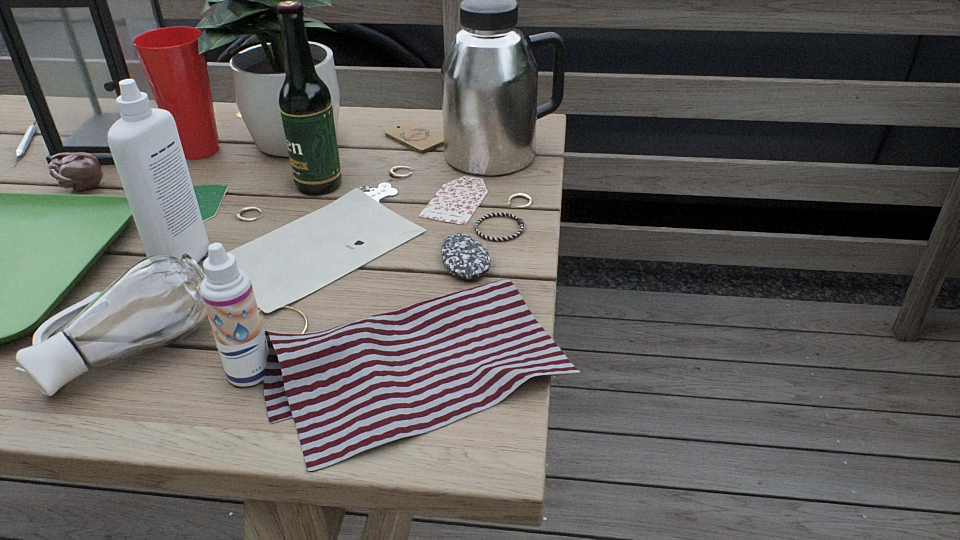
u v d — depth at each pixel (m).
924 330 1.800
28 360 0.607
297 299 0.739
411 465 0.570
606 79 1.624
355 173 0.958
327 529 0.615
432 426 0.600
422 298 0.740
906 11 1.466
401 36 1.799
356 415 0.602
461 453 0.578
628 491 1.432
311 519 0.604
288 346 0.629
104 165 0.990
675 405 1.613
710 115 1.643
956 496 1.408
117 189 0.946
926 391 1.635
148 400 0.632
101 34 0.890
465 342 0.680
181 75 0.923
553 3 1.543
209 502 1.430
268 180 0.947
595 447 1.522
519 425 0.601
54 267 0.788
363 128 1.070
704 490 1.436
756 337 1.791
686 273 2.013
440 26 1.738
